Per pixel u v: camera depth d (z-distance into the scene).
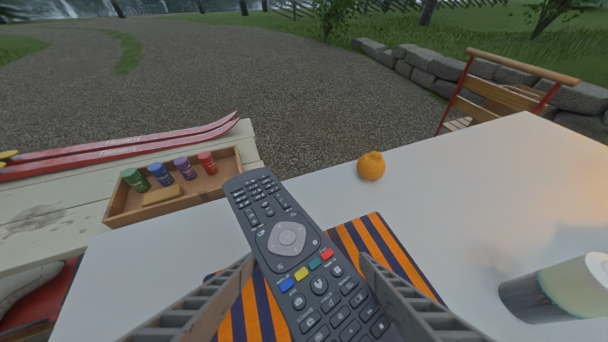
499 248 0.370
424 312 0.071
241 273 0.108
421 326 0.064
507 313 0.300
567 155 0.559
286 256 0.132
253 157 0.679
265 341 0.274
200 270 0.341
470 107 1.181
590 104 1.495
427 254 0.362
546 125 0.668
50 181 0.598
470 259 0.356
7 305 0.726
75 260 0.879
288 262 0.129
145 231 0.391
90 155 0.645
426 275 0.337
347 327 0.100
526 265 0.349
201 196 0.520
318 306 0.109
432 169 0.517
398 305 0.080
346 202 0.442
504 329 0.286
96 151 0.678
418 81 2.836
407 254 0.359
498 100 1.026
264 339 0.275
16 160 0.616
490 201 0.446
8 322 0.724
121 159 0.669
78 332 0.282
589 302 0.218
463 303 0.309
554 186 0.478
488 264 0.350
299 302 0.110
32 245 0.459
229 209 0.428
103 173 0.622
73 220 0.505
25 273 0.757
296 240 0.140
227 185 0.192
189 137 0.740
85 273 0.337
